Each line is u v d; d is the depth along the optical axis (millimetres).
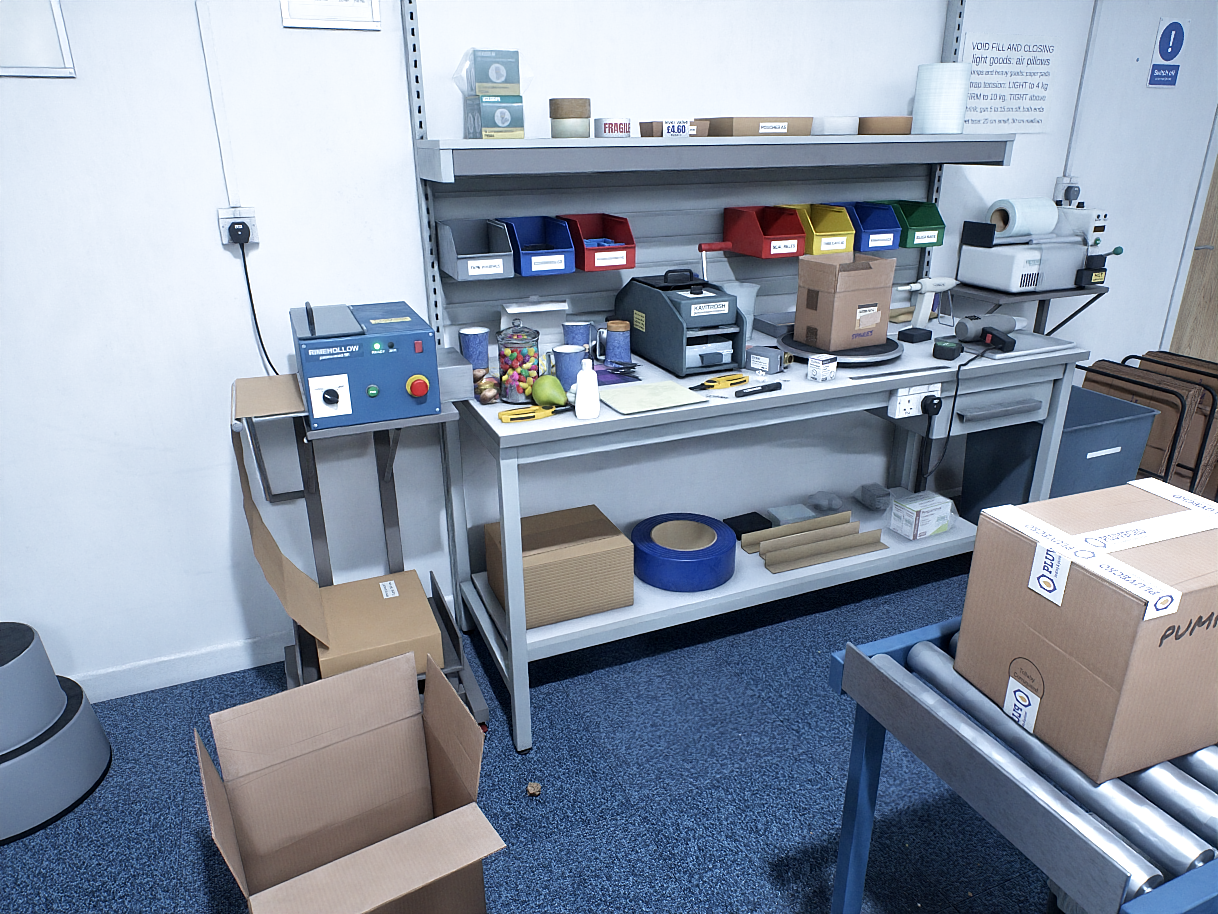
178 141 1990
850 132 2387
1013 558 1020
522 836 1885
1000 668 1065
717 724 2238
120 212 1992
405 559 2592
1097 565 927
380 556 2556
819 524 2831
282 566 2153
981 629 1088
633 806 1967
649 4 2317
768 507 3106
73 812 1965
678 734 2202
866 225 2714
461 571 2560
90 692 2332
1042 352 2394
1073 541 982
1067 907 1343
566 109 2081
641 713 2283
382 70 2110
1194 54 3185
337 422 1816
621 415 1896
